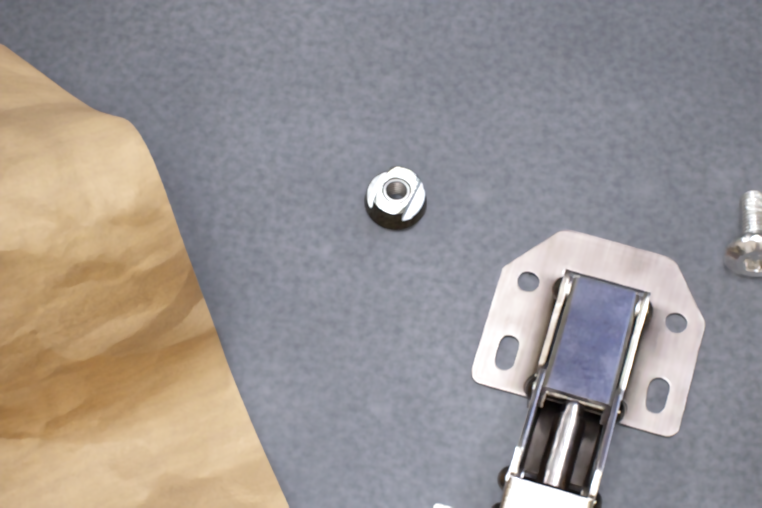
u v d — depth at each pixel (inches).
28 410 16.15
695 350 17.24
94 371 16.02
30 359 15.39
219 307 17.34
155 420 16.78
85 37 18.48
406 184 17.61
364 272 17.53
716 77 18.50
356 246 17.63
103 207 14.54
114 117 14.98
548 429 16.42
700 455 16.88
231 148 18.02
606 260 17.59
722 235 17.79
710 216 17.87
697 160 18.12
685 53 18.60
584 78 18.45
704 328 17.39
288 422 16.90
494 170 18.01
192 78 18.32
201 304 16.09
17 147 14.65
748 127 18.28
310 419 16.92
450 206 17.83
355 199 17.84
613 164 18.07
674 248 17.72
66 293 14.94
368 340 17.25
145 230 14.81
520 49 18.57
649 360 17.19
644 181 18.01
